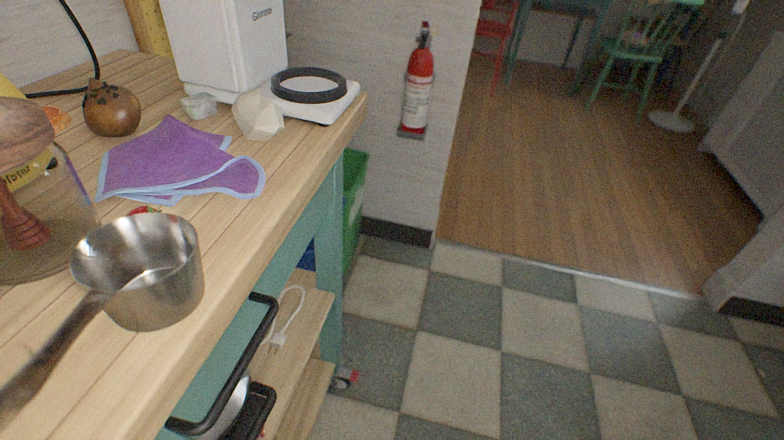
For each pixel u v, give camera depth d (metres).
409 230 1.698
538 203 2.074
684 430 1.221
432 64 1.186
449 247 1.755
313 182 0.493
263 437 0.633
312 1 1.209
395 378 1.265
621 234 1.937
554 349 1.401
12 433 0.238
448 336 1.403
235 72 0.541
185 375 0.299
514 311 1.515
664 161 2.559
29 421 0.244
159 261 0.339
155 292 0.268
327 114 0.544
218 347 0.409
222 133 0.527
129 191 0.403
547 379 1.311
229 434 0.597
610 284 1.671
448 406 1.212
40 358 0.217
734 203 2.248
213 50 0.526
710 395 1.320
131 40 0.770
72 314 0.239
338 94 0.570
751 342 1.504
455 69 1.240
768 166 2.109
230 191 0.423
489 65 3.705
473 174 2.232
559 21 3.659
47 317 0.299
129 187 0.408
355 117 0.623
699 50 3.415
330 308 0.941
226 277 0.343
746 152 2.288
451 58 1.222
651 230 1.984
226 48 0.520
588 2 2.856
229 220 0.399
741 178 2.267
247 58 0.536
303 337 0.804
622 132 2.839
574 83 3.211
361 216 1.710
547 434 1.175
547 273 1.687
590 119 2.963
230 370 0.449
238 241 0.378
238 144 0.510
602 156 2.534
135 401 0.259
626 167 2.453
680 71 3.641
